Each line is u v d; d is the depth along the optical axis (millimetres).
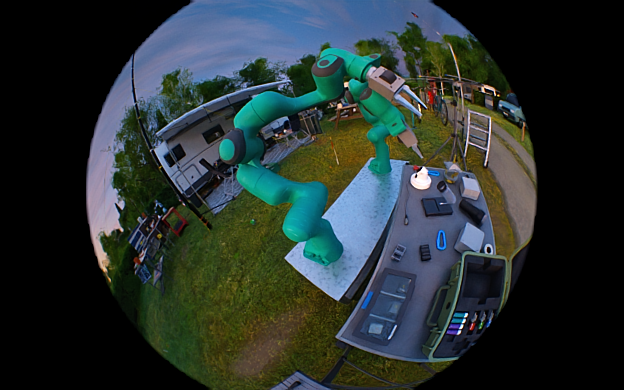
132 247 1474
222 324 633
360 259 560
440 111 2205
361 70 269
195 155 3508
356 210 813
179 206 5271
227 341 477
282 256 1167
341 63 273
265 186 418
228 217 2138
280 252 1221
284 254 1191
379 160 960
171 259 1645
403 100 264
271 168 3026
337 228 758
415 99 255
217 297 896
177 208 5169
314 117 4288
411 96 258
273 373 255
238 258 1292
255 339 531
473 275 132
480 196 286
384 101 347
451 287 155
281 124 6197
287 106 385
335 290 480
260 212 1907
